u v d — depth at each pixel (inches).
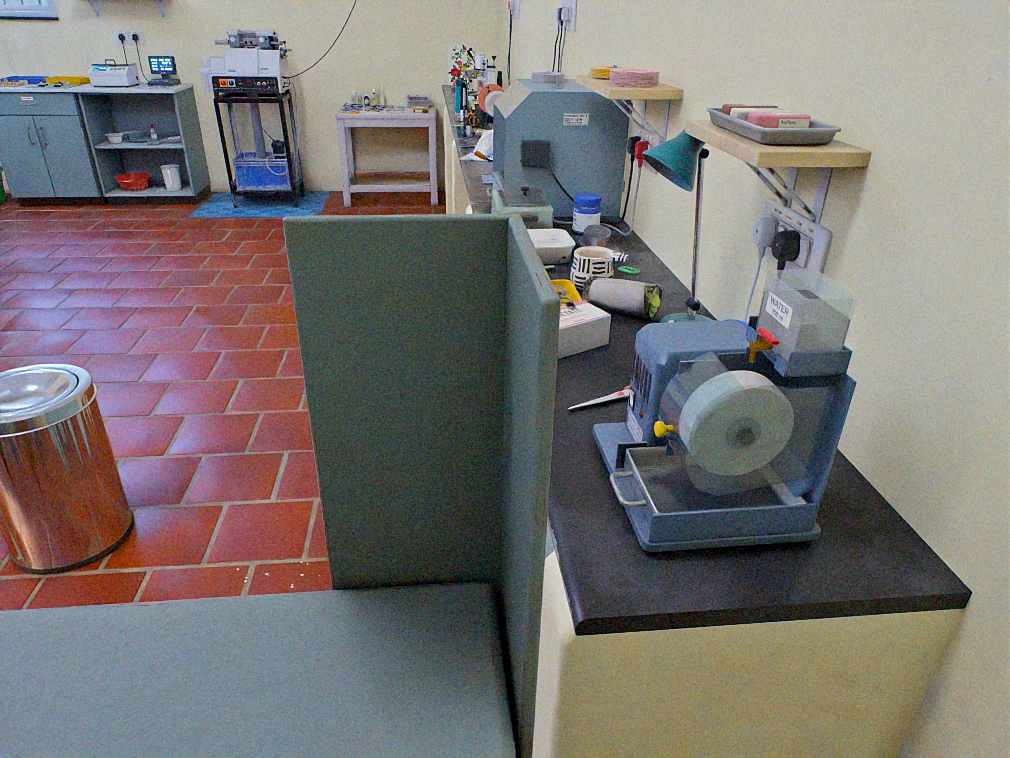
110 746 3.43
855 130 35.57
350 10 196.27
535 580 3.11
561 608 28.73
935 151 30.03
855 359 36.20
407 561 4.43
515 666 3.77
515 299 3.23
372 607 4.25
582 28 95.43
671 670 29.18
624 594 28.30
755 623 28.37
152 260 158.05
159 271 151.74
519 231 3.21
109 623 4.10
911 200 31.62
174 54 196.99
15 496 66.86
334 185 218.73
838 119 37.00
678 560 30.10
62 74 196.50
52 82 190.87
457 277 3.55
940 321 30.06
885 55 33.07
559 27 109.62
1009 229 26.34
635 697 29.80
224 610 4.20
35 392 69.93
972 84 27.88
